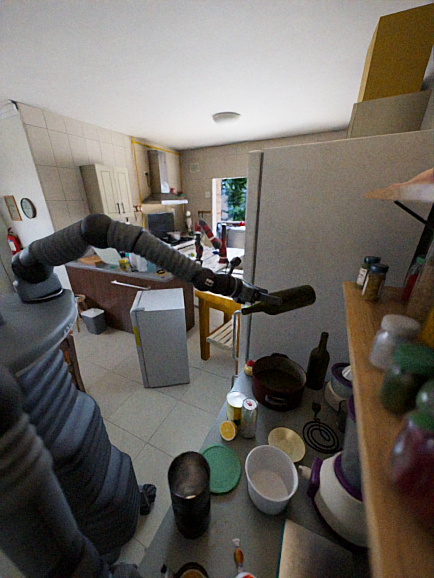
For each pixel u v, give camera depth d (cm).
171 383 222.6
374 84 123.9
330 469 57.7
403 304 64.7
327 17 140.0
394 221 77.4
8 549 26.1
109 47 162.9
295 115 306.4
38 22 139.0
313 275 96.1
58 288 80.4
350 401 50.1
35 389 62.9
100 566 37.5
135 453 165.1
